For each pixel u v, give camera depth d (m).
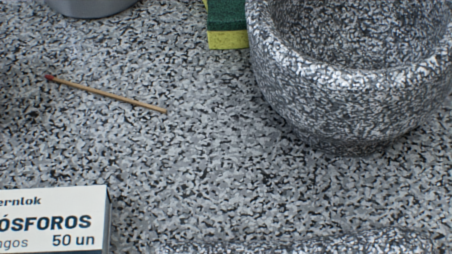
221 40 0.520
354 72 0.383
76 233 0.415
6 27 0.552
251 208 0.445
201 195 0.452
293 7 0.470
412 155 0.465
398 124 0.412
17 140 0.483
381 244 0.384
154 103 0.499
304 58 0.390
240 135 0.480
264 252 0.393
